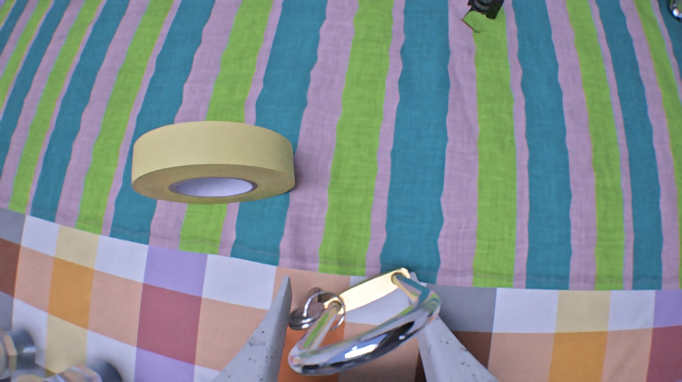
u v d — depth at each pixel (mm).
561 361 185
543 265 200
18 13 279
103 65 248
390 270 197
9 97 249
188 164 132
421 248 206
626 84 229
